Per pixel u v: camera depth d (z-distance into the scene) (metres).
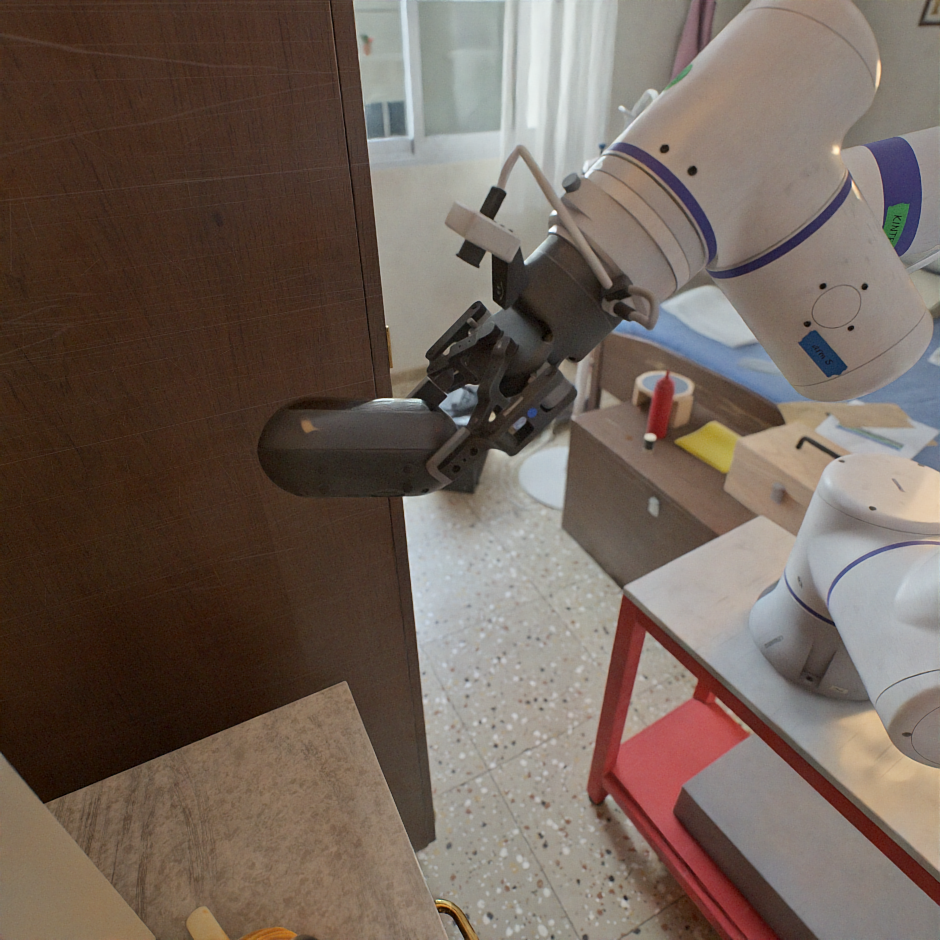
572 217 0.377
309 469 0.391
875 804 0.708
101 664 0.649
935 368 1.918
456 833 1.316
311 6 0.440
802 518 1.355
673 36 2.713
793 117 0.352
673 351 2.071
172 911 0.475
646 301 0.388
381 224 2.559
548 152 2.441
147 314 0.495
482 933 1.170
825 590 0.735
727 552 1.051
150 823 0.529
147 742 0.736
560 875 1.248
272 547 0.671
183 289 0.498
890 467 0.761
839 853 1.045
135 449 0.547
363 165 0.513
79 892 0.355
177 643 0.680
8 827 0.299
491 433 0.374
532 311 0.388
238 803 0.542
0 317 0.452
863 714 0.801
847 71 0.348
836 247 0.383
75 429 0.516
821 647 0.809
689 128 0.355
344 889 0.486
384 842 0.514
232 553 0.651
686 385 1.810
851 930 0.956
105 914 0.382
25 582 0.565
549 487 2.260
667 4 2.626
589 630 1.755
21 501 0.526
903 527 0.679
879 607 0.640
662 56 2.738
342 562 0.728
